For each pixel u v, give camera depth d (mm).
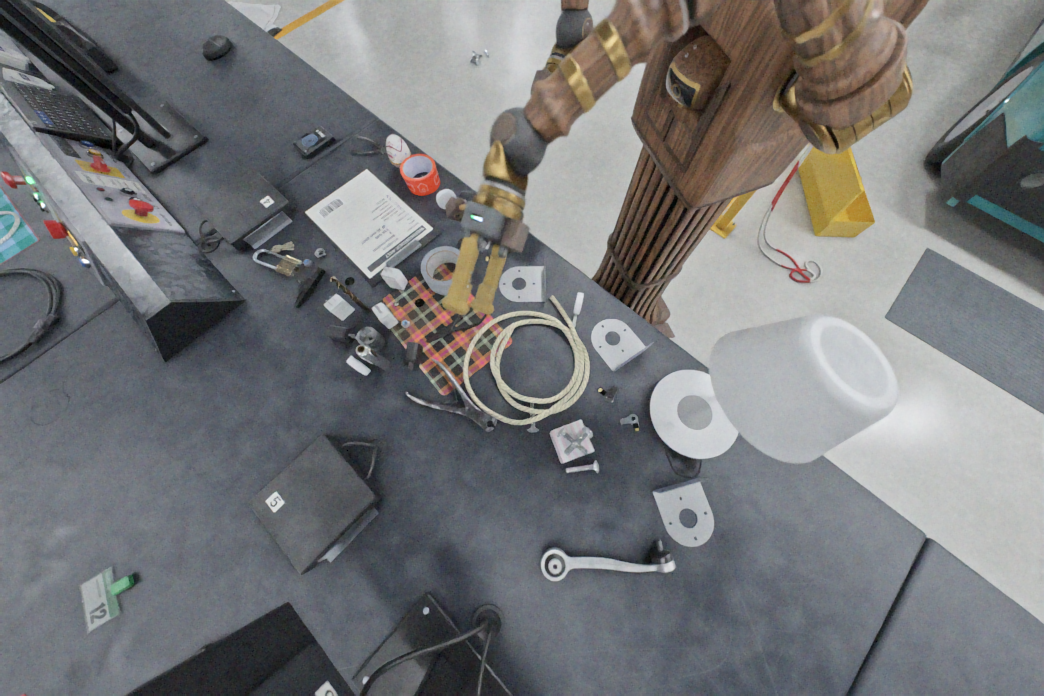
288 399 728
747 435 410
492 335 764
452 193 843
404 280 796
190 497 668
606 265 1333
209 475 681
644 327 766
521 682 566
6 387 748
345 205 887
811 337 365
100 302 811
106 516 660
